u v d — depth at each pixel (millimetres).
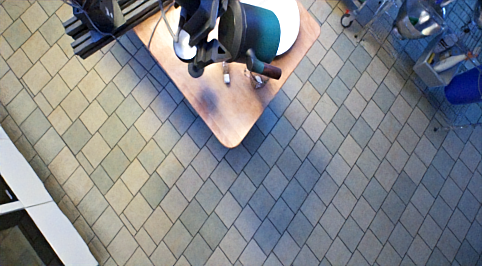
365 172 1537
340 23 1673
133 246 1362
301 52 686
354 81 1619
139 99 1482
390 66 1658
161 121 1476
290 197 1474
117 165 1417
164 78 1514
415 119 1617
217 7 240
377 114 1599
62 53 1483
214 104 643
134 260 1352
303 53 686
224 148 1483
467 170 1597
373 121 1590
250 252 1410
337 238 1463
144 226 1382
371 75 1636
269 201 1460
